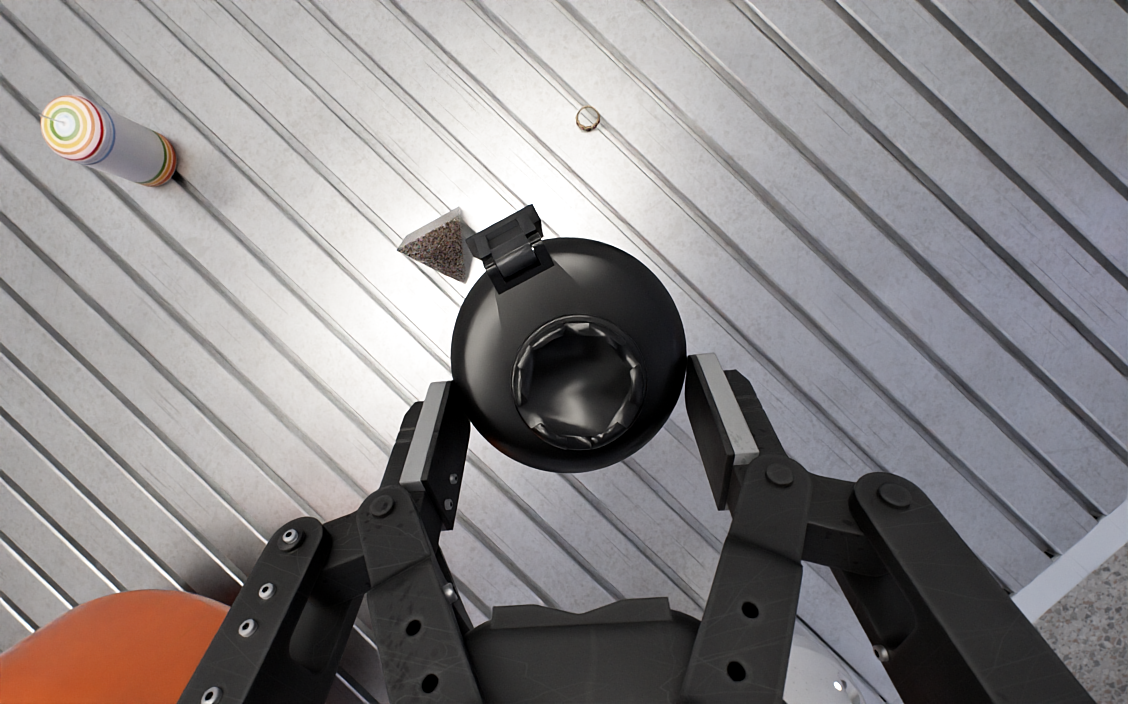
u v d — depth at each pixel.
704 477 0.416
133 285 0.439
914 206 0.389
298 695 0.086
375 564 0.089
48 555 0.464
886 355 0.399
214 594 0.455
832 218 0.394
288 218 0.426
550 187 0.408
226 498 0.453
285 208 0.437
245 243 0.440
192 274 0.435
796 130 0.391
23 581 0.468
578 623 0.077
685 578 0.423
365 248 0.422
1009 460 0.398
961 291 0.392
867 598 0.090
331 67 0.413
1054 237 0.384
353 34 0.410
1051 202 0.383
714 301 0.405
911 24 0.380
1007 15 0.375
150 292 0.445
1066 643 1.235
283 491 0.444
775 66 0.389
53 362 0.450
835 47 0.385
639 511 0.422
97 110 0.359
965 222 0.397
